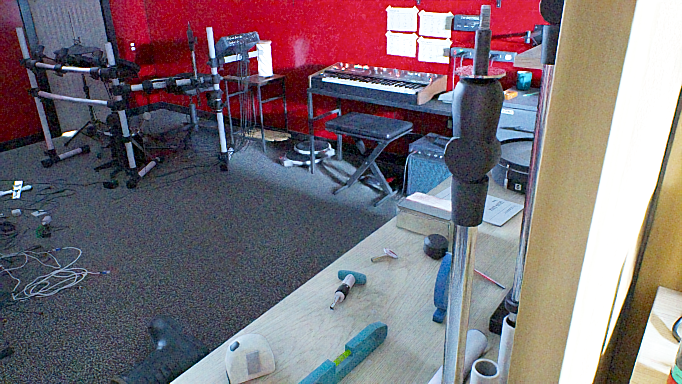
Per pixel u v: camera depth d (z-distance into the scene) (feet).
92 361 6.529
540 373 1.249
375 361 2.779
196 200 10.792
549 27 1.899
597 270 1.289
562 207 1.073
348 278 3.369
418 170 10.306
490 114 1.335
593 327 1.814
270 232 9.484
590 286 1.247
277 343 2.923
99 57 10.669
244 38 11.957
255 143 14.002
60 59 11.032
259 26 13.541
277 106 14.170
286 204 10.537
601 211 1.090
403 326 3.035
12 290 7.970
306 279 8.088
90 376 6.295
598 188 1.017
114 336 6.953
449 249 3.811
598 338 2.108
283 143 13.958
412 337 2.947
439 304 3.018
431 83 10.004
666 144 2.780
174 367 6.052
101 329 7.090
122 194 11.138
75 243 9.253
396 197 10.739
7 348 6.628
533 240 1.138
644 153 1.843
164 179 11.847
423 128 11.667
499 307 3.047
